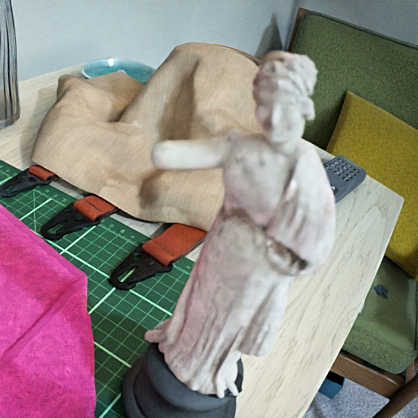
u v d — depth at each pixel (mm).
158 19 741
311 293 303
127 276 301
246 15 966
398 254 784
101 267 305
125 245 323
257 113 111
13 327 260
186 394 187
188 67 393
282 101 103
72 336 254
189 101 381
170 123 409
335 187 382
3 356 242
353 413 971
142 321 273
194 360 182
